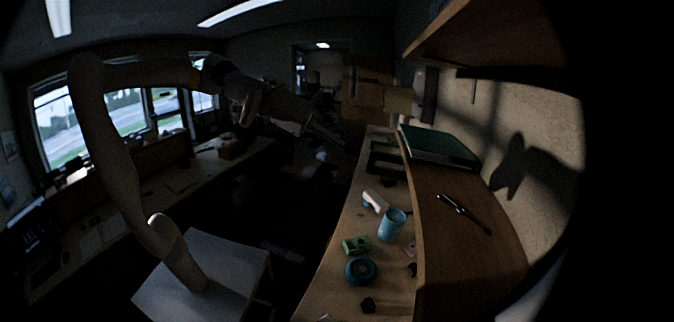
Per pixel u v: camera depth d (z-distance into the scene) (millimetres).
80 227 653
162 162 1601
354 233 671
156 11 1692
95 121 190
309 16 3086
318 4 2410
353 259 511
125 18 1401
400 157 1178
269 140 2258
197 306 380
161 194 1197
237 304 410
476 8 62
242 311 388
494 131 240
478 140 329
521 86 103
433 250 167
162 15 1917
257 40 4122
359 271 461
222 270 532
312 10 2726
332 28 3147
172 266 354
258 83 351
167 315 316
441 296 100
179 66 305
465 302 72
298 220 1919
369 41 2897
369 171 1111
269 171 2557
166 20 2173
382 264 502
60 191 548
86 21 838
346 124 3650
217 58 355
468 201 230
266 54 4176
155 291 388
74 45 1102
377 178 1050
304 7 2588
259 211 2083
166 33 2831
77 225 655
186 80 331
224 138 2394
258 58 4333
